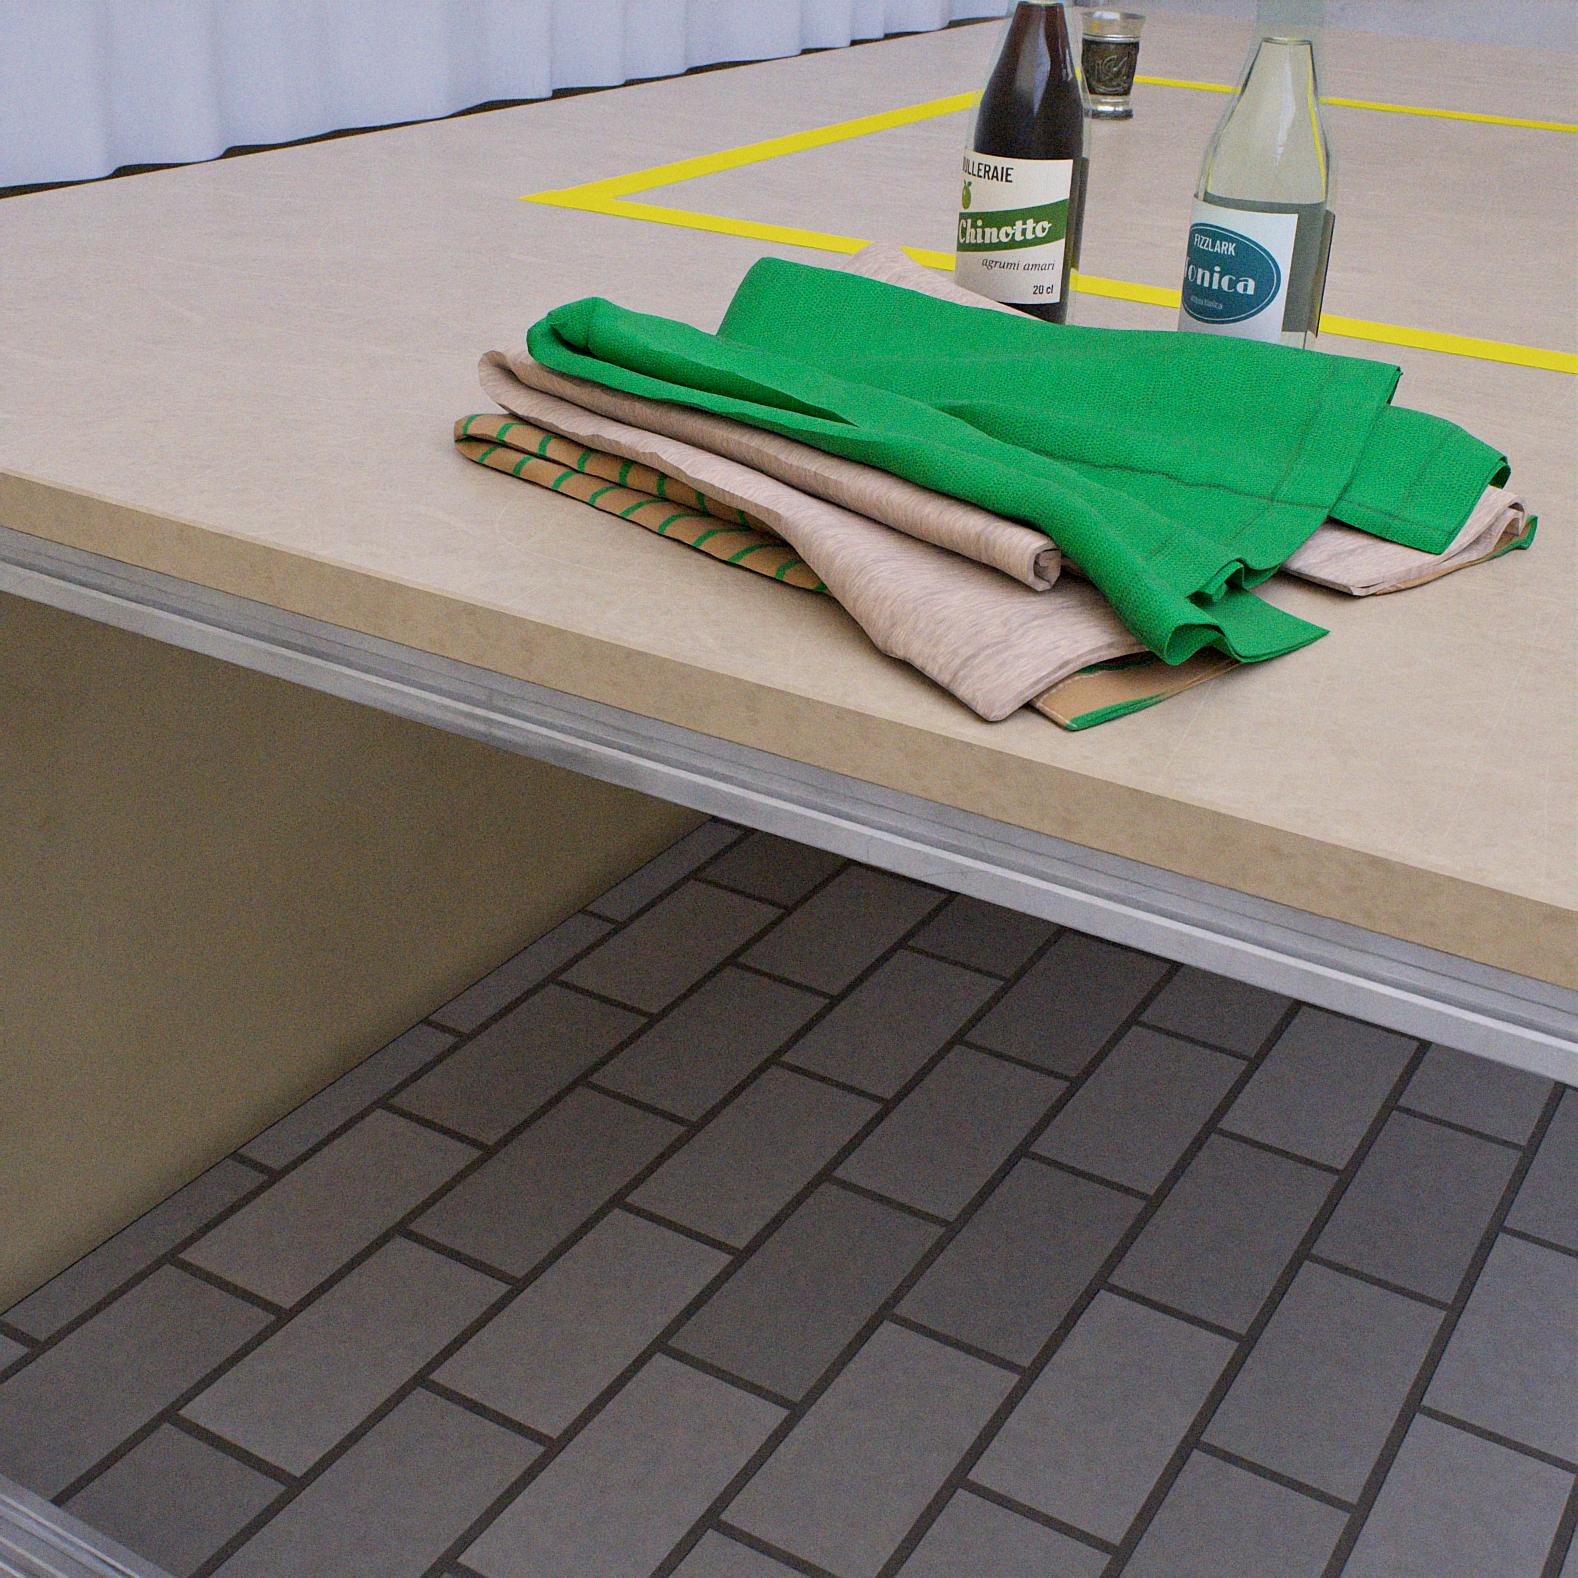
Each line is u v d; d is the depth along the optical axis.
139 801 1.502
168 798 1.527
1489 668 0.622
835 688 0.590
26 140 1.170
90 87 1.182
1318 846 0.522
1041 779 0.557
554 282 1.016
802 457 0.664
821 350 0.819
